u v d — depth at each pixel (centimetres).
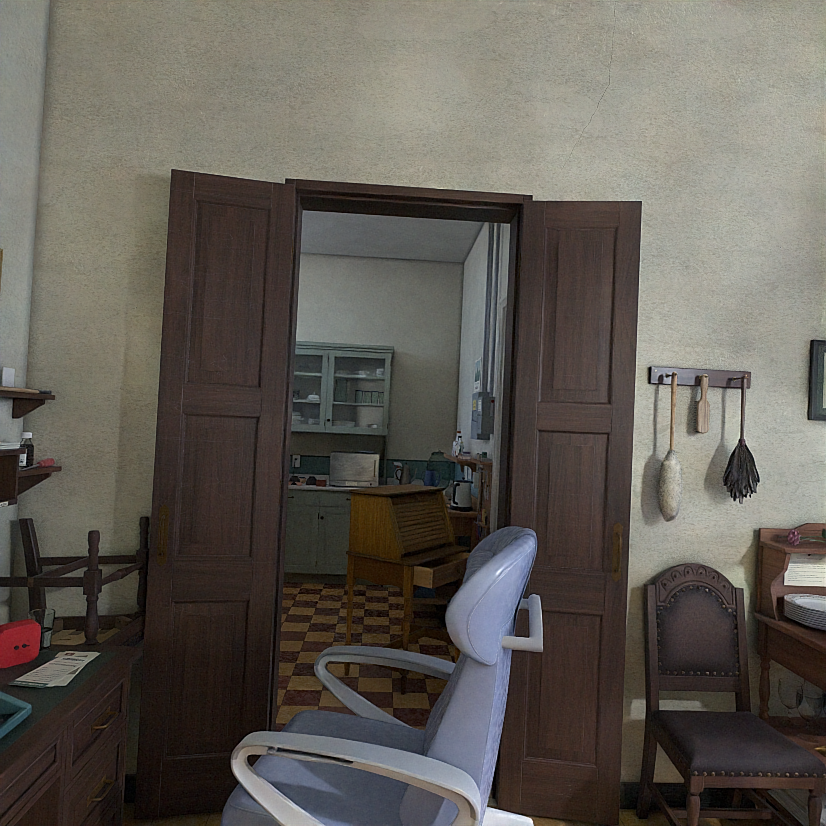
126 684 188.9
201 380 234.9
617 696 237.8
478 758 155.6
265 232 241.1
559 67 255.4
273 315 240.4
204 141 246.6
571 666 240.4
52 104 243.7
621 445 240.5
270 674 245.6
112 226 243.9
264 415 239.1
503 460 267.5
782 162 259.8
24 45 229.4
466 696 157.9
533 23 255.3
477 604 151.7
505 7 254.8
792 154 260.1
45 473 232.6
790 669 232.4
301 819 153.6
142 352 243.3
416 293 635.4
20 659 175.1
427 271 636.6
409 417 632.0
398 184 250.6
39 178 242.7
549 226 246.6
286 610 490.3
